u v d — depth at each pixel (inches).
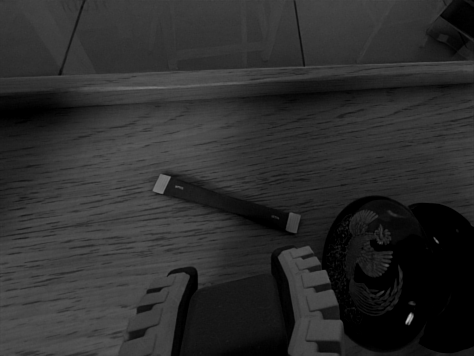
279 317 3.16
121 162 10.26
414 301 7.75
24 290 8.15
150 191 9.99
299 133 12.14
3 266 8.31
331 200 11.03
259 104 12.44
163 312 5.28
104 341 7.96
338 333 4.61
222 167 10.85
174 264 9.11
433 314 7.89
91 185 9.73
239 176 10.81
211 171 10.70
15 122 10.23
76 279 8.48
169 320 5.11
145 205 9.75
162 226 9.55
